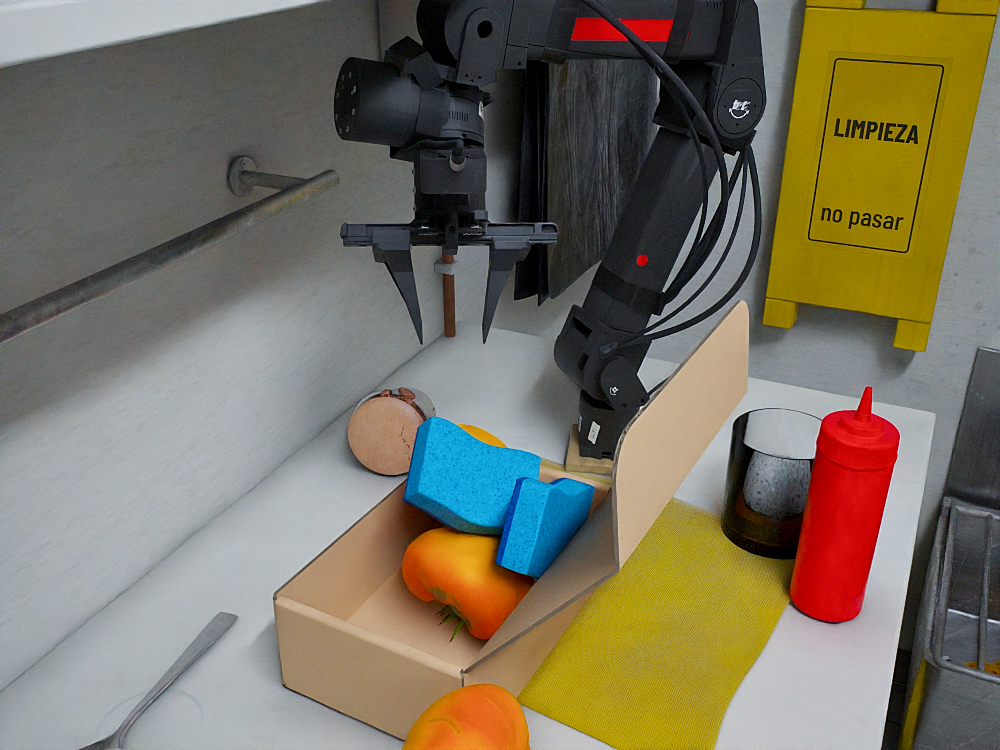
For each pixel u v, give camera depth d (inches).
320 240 40.28
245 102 34.60
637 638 31.31
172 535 35.44
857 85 59.68
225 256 35.17
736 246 69.81
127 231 30.79
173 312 33.31
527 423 43.28
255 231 36.42
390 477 39.52
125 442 32.44
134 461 32.98
